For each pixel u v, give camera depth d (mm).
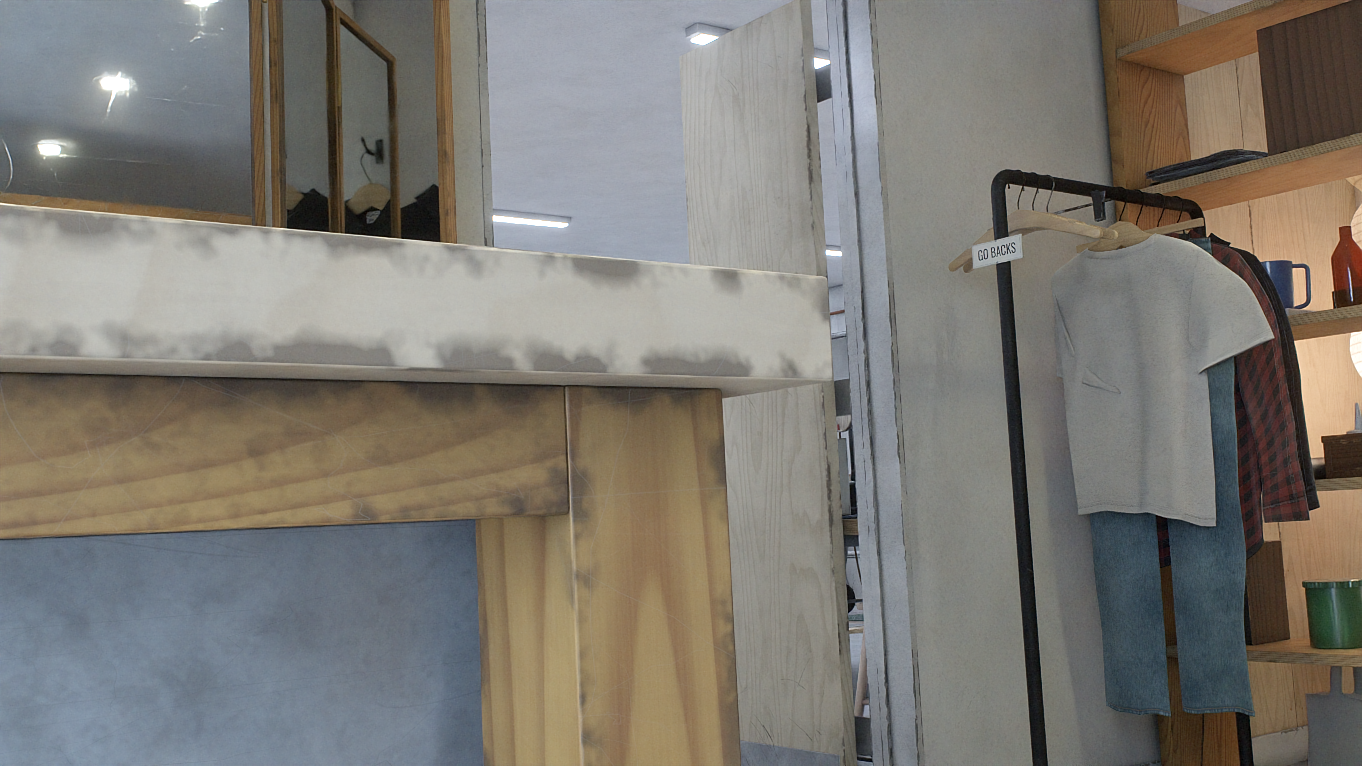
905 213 3344
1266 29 3541
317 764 515
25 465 383
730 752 514
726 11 4638
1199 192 3717
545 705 495
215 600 499
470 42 2677
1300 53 3471
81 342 366
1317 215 4482
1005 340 3049
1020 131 3637
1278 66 3514
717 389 530
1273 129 3519
